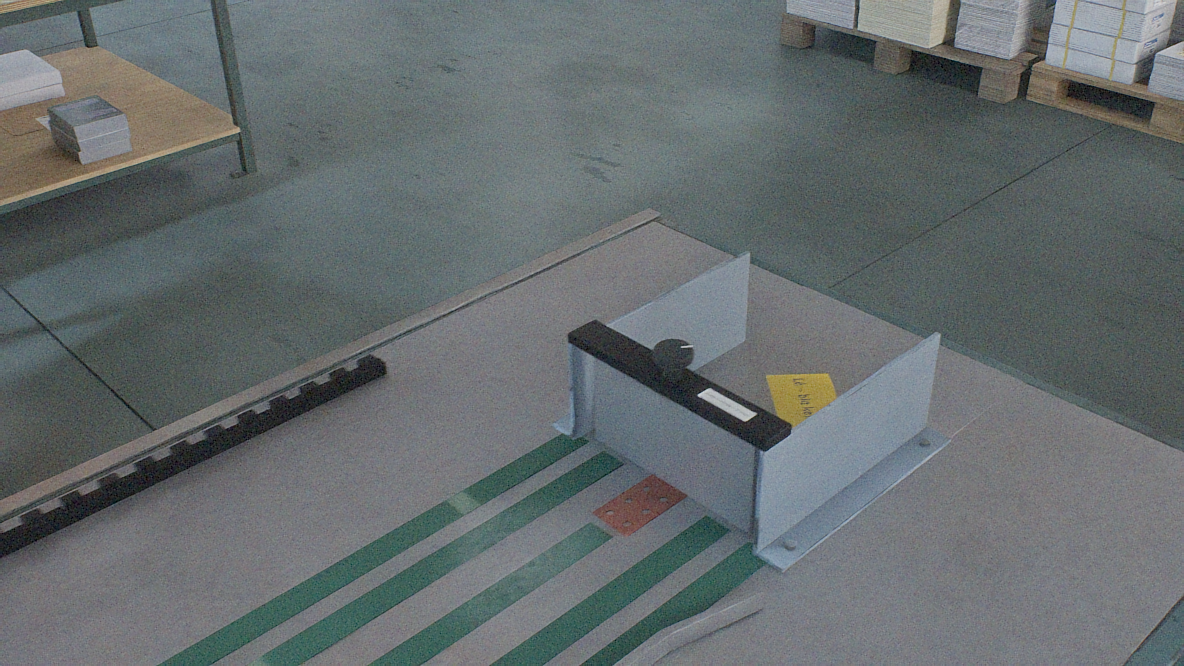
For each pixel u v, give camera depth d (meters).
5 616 1.093
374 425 1.335
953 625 1.058
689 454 1.184
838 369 1.410
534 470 1.258
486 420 1.339
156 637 1.066
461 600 1.098
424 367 1.434
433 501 1.220
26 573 1.141
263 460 1.285
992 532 1.161
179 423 1.338
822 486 1.181
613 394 1.242
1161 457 1.256
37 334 3.286
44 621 1.086
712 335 1.413
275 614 1.086
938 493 1.213
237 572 1.136
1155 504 1.192
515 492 1.229
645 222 1.753
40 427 2.910
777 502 1.127
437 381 1.408
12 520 1.208
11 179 3.754
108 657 1.047
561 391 1.384
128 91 4.411
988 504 1.197
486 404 1.365
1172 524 1.166
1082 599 1.082
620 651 1.039
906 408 1.250
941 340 1.463
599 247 1.690
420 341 1.485
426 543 1.165
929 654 1.030
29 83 4.299
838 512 1.184
